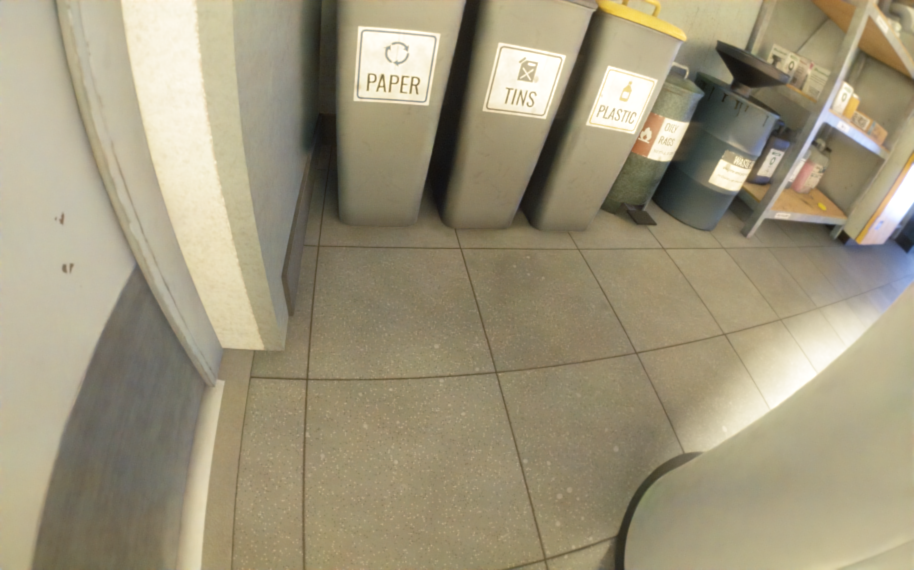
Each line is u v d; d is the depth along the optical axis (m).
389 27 0.538
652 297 0.758
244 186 0.357
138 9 0.228
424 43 0.562
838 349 0.660
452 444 0.476
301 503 0.383
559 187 0.803
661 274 0.825
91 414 0.212
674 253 0.903
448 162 0.782
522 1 0.525
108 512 0.197
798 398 0.237
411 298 0.680
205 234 0.389
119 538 0.198
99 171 0.245
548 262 0.807
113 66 0.228
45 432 0.156
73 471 0.172
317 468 0.424
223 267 0.425
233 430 0.441
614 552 0.354
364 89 0.603
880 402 0.127
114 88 0.235
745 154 0.842
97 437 0.212
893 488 0.086
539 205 0.856
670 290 0.783
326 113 1.025
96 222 0.244
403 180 0.743
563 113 0.725
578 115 0.689
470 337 0.628
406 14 0.526
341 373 0.543
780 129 1.025
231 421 0.450
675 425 0.512
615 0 0.877
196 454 0.396
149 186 0.313
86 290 0.229
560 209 0.848
